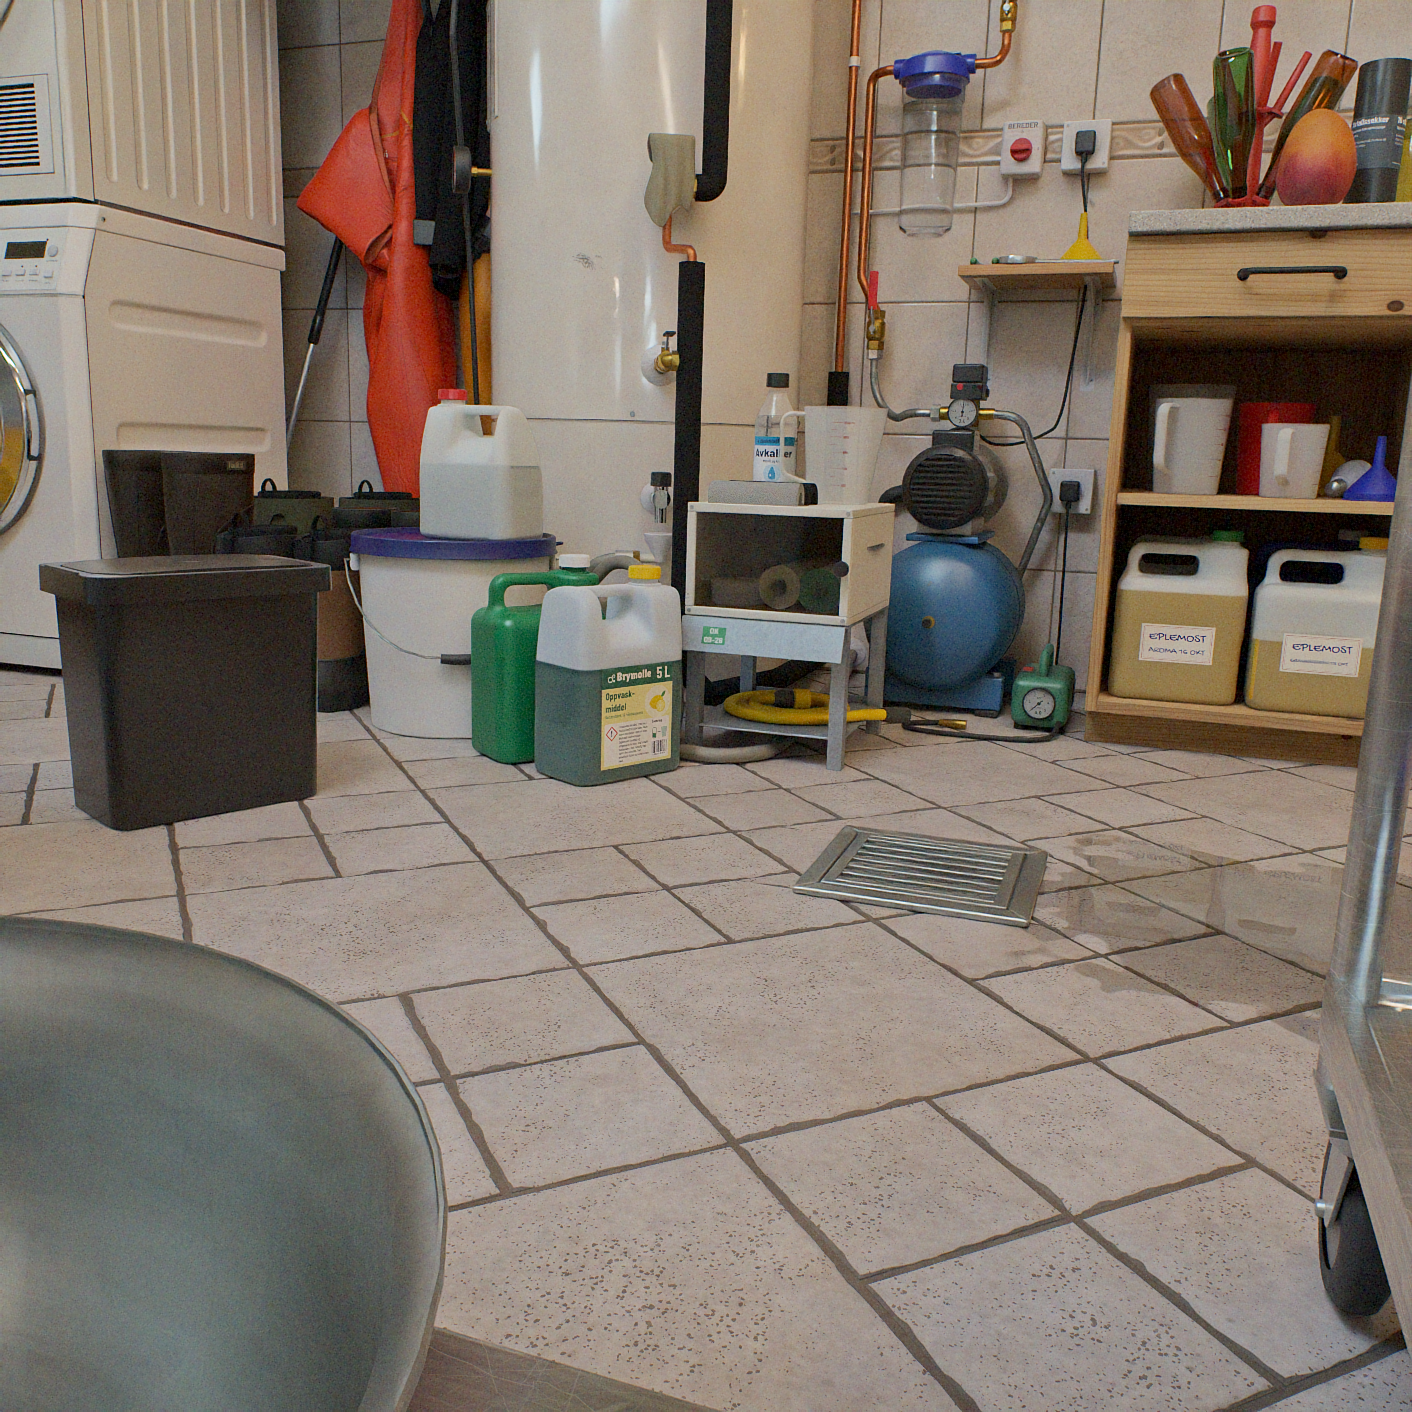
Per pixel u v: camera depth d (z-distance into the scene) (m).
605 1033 0.982
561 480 2.164
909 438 2.532
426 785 1.680
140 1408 0.203
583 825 1.523
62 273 2.158
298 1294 0.192
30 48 2.158
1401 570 0.611
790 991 1.070
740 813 1.593
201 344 2.451
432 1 2.713
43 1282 0.220
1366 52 2.154
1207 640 1.972
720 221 2.079
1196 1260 0.723
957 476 2.148
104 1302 0.215
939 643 2.166
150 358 2.332
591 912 1.238
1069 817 1.620
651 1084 0.906
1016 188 2.382
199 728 1.482
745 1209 0.760
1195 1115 0.886
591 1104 0.875
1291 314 1.797
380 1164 0.168
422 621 1.899
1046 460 2.450
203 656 1.469
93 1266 0.219
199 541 2.133
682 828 1.523
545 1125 0.846
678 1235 0.732
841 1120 0.865
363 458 2.974
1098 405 2.400
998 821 1.592
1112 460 1.932
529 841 1.455
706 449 2.147
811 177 2.507
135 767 1.438
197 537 2.130
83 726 1.470
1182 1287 0.699
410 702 1.937
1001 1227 0.749
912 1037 0.992
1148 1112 0.887
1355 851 0.643
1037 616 2.508
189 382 2.431
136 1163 0.221
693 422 1.986
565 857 1.402
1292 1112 0.894
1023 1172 0.811
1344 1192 0.655
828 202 2.504
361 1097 0.179
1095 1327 0.665
